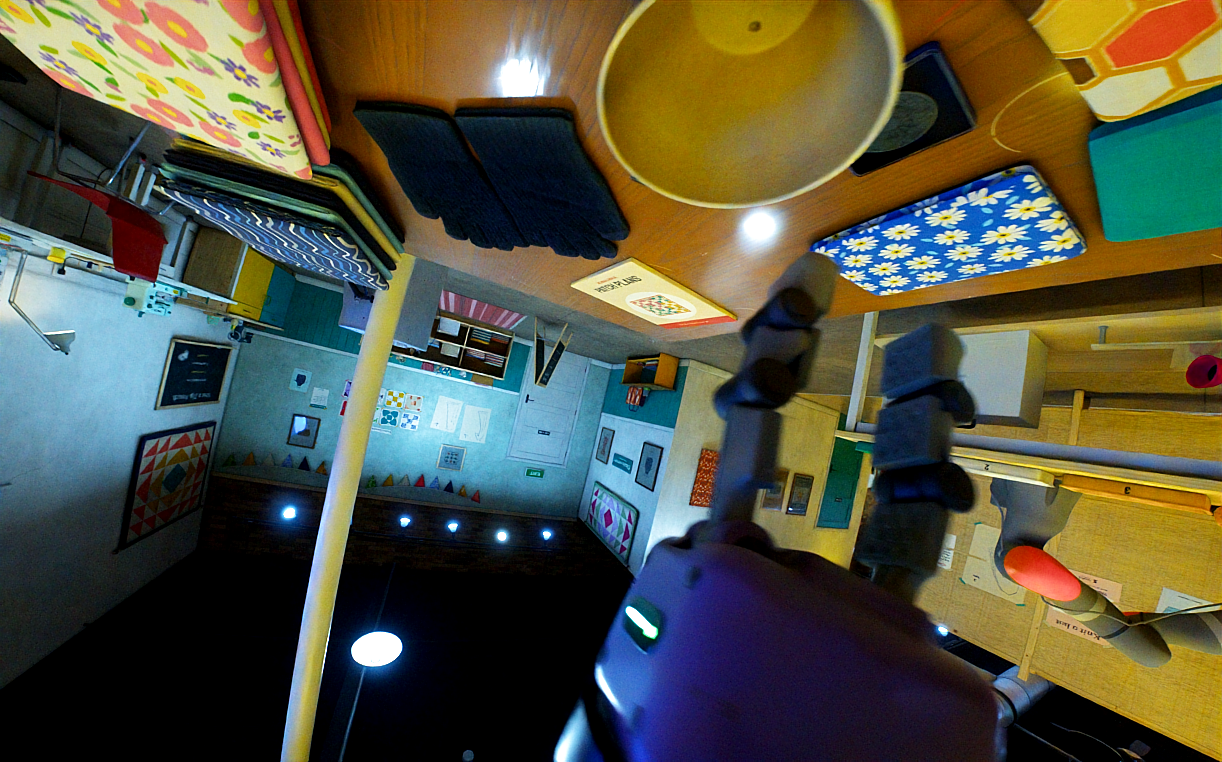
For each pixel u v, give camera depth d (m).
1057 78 0.113
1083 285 1.124
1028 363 1.074
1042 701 4.635
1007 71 0.118
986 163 0.160
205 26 0.120
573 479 6.191
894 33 0.074
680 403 4.280
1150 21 0.080
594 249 0.365
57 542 2.252
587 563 6.381
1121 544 1.728
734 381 0.084
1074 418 2.039
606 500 5.339
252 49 0.131
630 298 0.502
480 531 5.610
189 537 3.958
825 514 5.577
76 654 2.333
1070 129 0.129
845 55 0.111
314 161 0.241
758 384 0.076
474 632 4.194
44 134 1.619
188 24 0.120
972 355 1.215
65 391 2.155
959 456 1.180
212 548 4.216
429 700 3.068
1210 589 1.387
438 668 3.482
